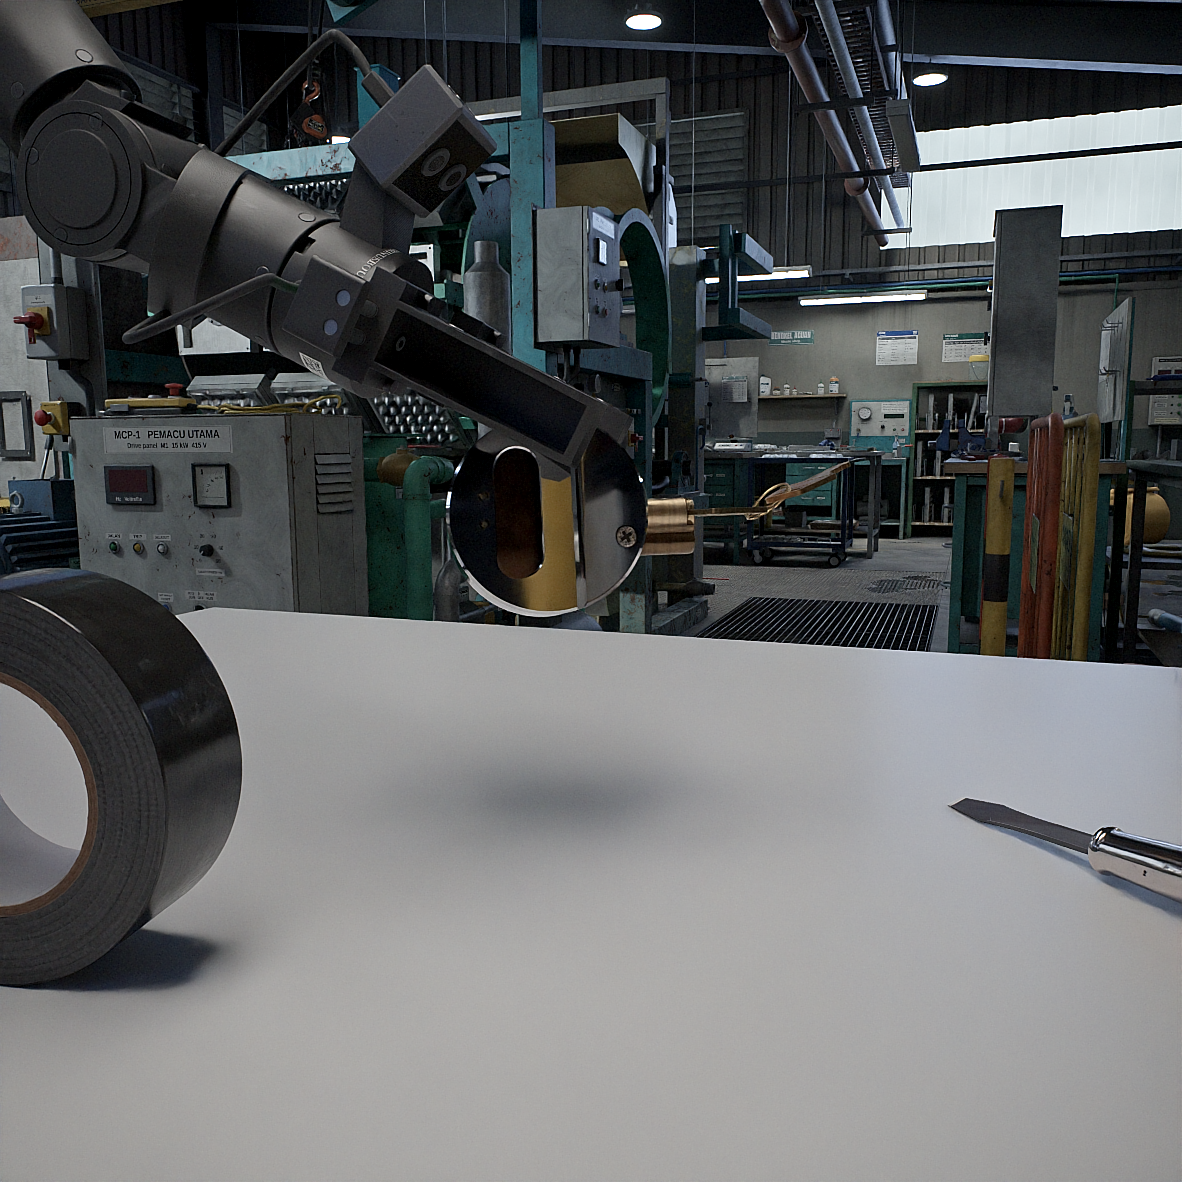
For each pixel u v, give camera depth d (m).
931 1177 0.207
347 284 0.327
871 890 0.340
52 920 0.276
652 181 5.677
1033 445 3.332
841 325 10.633
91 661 0.263
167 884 0.277
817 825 0.398
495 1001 0.273
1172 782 0.445
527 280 3.355
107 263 0.411
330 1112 0.228
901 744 0.504
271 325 0.392
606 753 0.492
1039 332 4.667
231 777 0.297
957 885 0.343
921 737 0.516
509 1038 0.256
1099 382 4.096
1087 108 9.833
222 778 0.292
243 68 12.054
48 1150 0.216
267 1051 0.251
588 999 0.274
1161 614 4.522
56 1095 0.235
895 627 5.285
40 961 0.279
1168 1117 0.225
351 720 0.554
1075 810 0.412
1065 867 0.357
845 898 0.334
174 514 2.342
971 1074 0.241
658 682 0.638
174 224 0.381
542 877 0.351
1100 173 9.869
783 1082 0.238
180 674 0.284
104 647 0.264
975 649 3.743
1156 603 5.996
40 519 2.864
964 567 3.756
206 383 4.123
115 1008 0.271
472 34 10.072
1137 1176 0.207
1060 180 9.993
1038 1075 0.240
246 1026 0.262
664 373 5.133
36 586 0.275
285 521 2.241
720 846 0.378
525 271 3.353
